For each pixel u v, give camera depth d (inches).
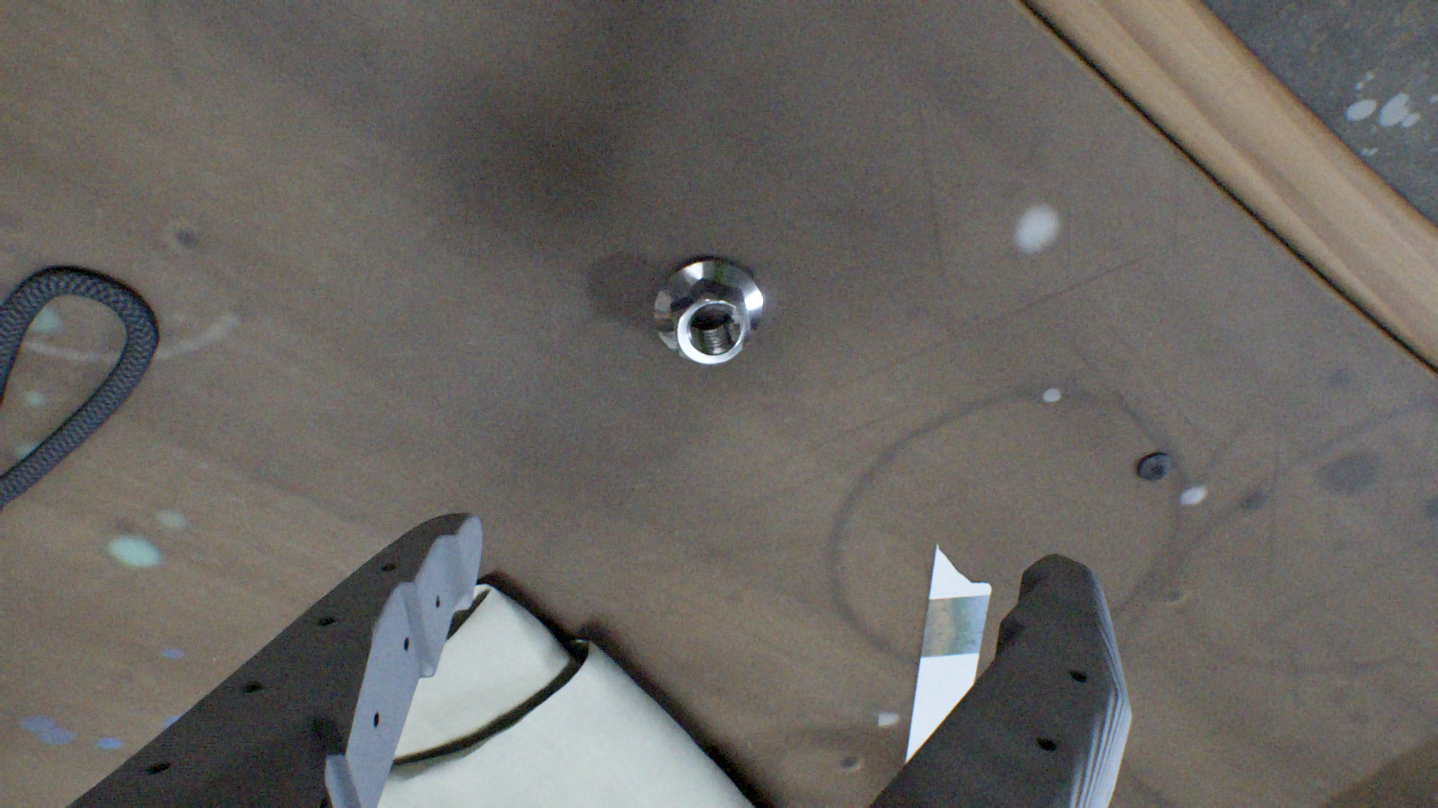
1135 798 11.11
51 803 9.26
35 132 6.15
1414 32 44.32
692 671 9.31
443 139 6.39
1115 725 3.34
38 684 8.50
